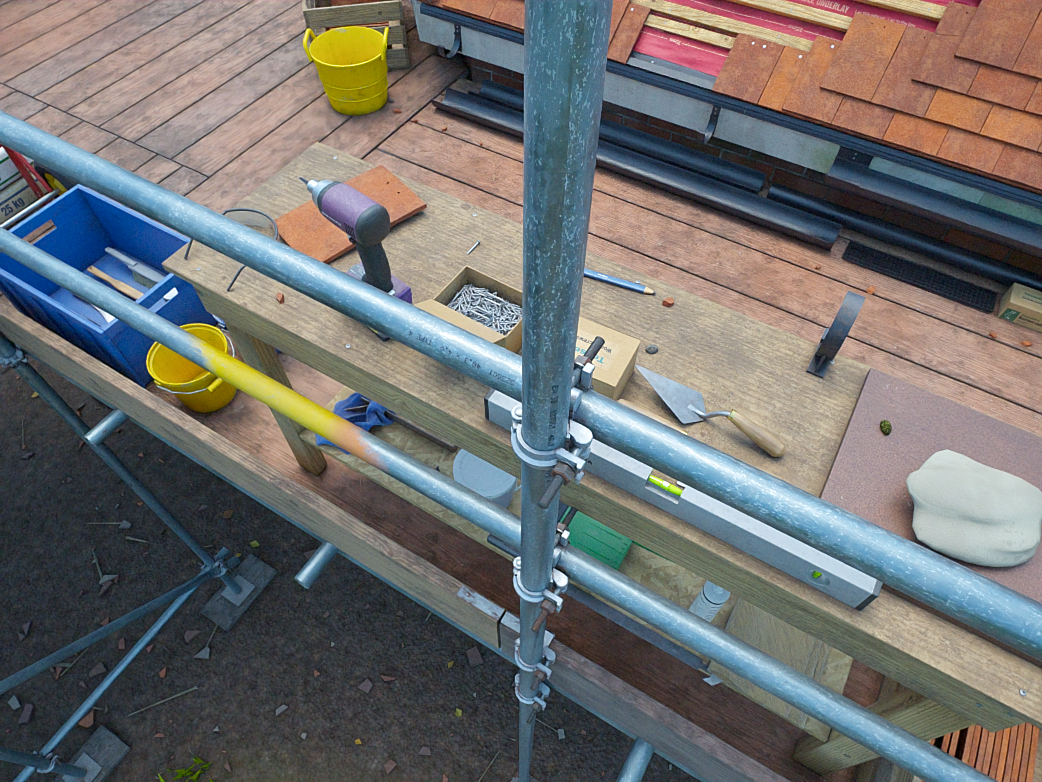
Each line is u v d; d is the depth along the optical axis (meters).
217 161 2.776
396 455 1.199
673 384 1.104
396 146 2.829
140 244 2.311
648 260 2.441
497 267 1.294
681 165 2.665
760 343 1.186
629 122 2.949
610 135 2.851
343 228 1.031
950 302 2.322
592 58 0.377
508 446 1.071
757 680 0.995
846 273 2.402
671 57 2.466
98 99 3.038
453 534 1.840
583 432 0.725
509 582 1.763
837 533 0.656
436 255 1.313
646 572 1.550
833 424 1.089
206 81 3.118
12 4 3.555
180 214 0.924
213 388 1.931
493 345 0.789
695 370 1.152
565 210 0.458
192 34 3.363
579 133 0.412
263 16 3.463
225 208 2.608
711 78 2.418
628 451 0.730
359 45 2.975
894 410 1.083
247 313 1.292
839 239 2.503
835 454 1.056
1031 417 2.052
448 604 1.639
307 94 3.052
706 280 2.397
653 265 2.426
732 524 0.931
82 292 1.438
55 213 2.219
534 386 0.627
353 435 1.222
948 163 2.142
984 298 2.320
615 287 1.263
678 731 1.391
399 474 1.188
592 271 1.276
